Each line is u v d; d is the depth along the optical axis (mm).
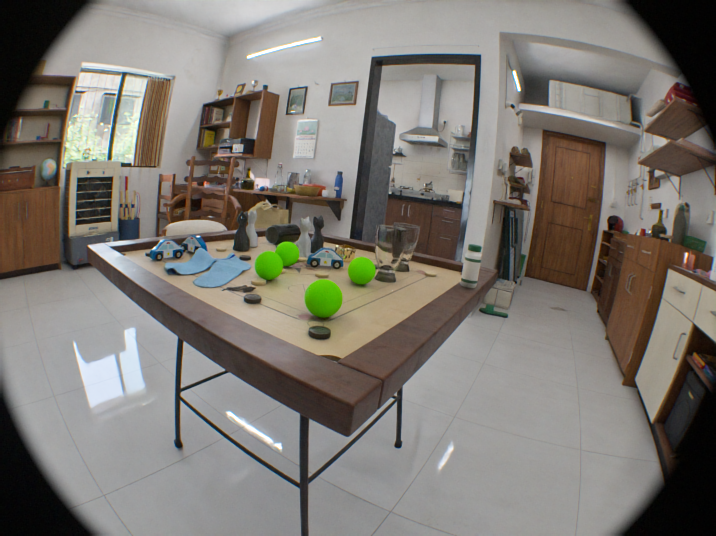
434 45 2373
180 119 3430
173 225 2194
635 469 798
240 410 1183
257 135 3170
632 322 1599
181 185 3413
